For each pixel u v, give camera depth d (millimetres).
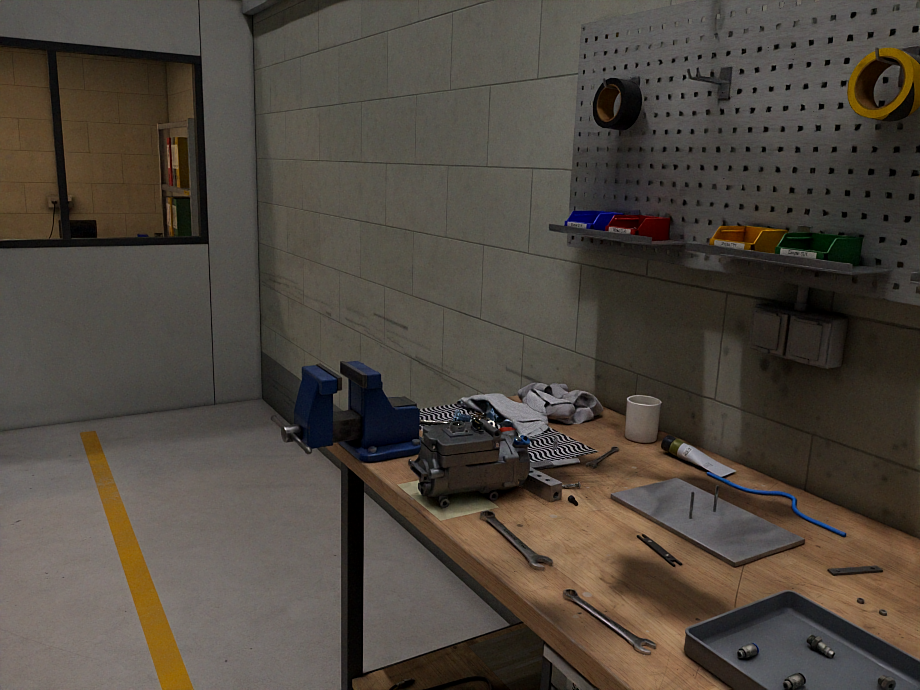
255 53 4440
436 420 1920
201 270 4579
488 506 1447
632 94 1739
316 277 3902
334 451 1772
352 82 3314
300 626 2547
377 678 1983
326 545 3089
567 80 2097
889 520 1424
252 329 4814
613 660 1005
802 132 1446
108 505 3372
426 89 2767
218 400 4800
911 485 1383
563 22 2091
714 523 1387
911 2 1257
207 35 4321
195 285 4579
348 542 1887
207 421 4487
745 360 1671
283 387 4536
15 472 3685
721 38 1584
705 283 1748
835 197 1400
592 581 1196
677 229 1732
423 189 2852
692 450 1687
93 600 2654
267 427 4421
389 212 3115
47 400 4303
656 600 1149
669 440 1728
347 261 3536
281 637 2485
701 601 1151
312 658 2386
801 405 1562
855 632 1041
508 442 1477
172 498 3464
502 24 2333
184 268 4526
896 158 1300
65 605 2619
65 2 3947
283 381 4526
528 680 1994
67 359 4310
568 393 2030
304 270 4047
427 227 2852
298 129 3938
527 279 2338
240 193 4598
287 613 2617
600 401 2097
